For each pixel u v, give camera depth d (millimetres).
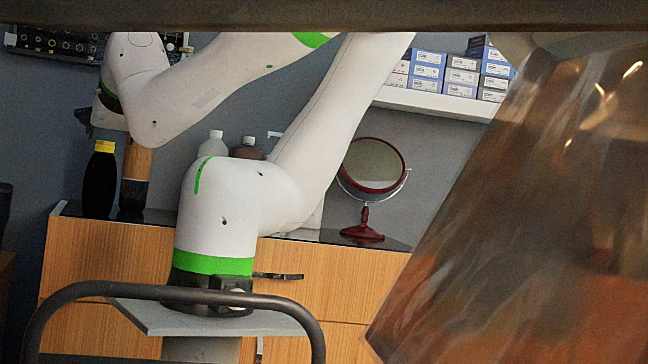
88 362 950
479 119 2252
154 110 1343
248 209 1281
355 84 1367
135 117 1362
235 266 1277
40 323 926
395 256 1940
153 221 1839
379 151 2210
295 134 1406
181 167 2187
